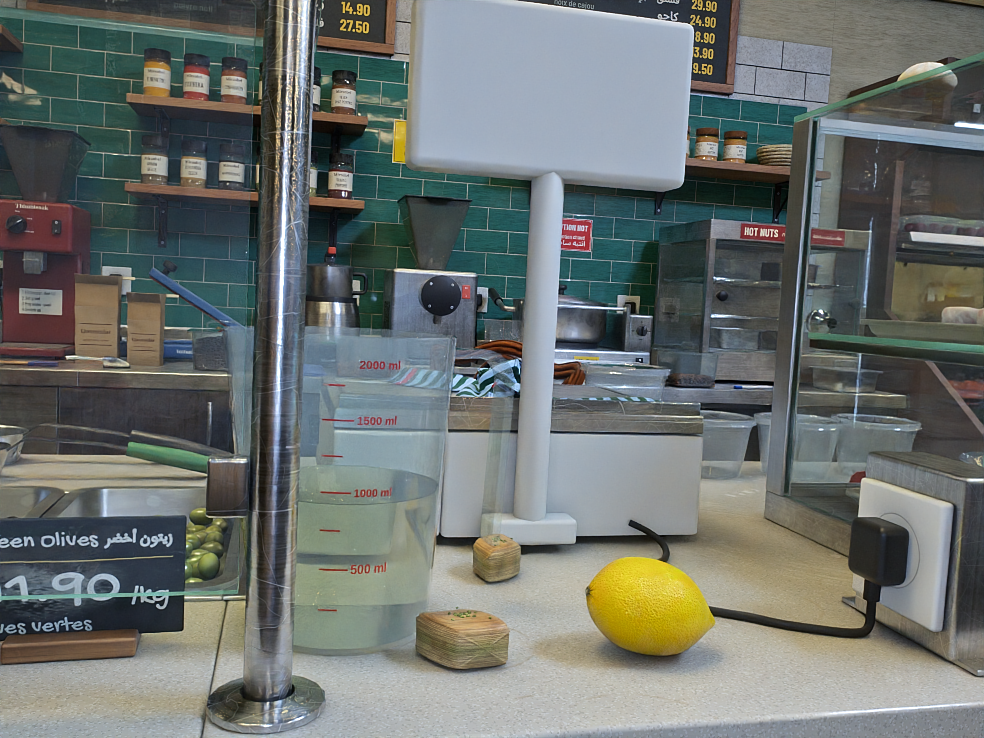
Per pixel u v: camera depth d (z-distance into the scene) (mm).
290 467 435
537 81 715
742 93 3117
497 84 708
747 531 870
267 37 418
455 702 467
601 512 792
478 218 2933
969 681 530
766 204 3168
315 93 2637
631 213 3054
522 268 2982
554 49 716
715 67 3071
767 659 548
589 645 555
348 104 2667
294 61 417
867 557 585
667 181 749
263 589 435
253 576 436
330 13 2763
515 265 2975
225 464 430
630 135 737
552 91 719
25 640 490
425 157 700
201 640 531
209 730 424
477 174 733
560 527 753
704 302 2667
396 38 2823
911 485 594
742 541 830
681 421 809
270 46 417
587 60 723
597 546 787
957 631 553
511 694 480
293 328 429
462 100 702
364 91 2813
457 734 433
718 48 3068
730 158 2953
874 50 3222
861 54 3212
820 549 816
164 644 523
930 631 572
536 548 770
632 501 798
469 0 697
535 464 744
